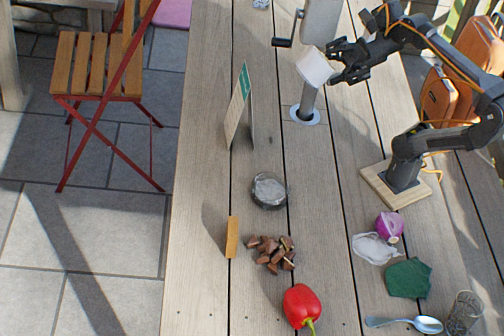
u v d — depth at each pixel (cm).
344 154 170.5
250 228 147.6
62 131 272.0
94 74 227.2
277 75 193.7
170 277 134.9
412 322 133.4
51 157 260.3
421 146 149.2
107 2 262.2
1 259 222.2
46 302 212.9
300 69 142.4
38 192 246.2
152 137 277.2
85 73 226.9
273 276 138.9
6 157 256.8
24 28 317.1
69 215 240.4
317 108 182.9
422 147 149.2
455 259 149.7
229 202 157.1
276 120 176.5
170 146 274.8
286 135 172.6
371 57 145.8
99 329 208.7
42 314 209.5
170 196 254.4
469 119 220.8
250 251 142.9
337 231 150.7
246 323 129.6
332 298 136.9
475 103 131.6
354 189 161.6
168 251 139.7
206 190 154.1
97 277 222.8
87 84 263.0
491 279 187.0
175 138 278.8
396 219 148.7
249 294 134.7
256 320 130.4
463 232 199.0
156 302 219.0
